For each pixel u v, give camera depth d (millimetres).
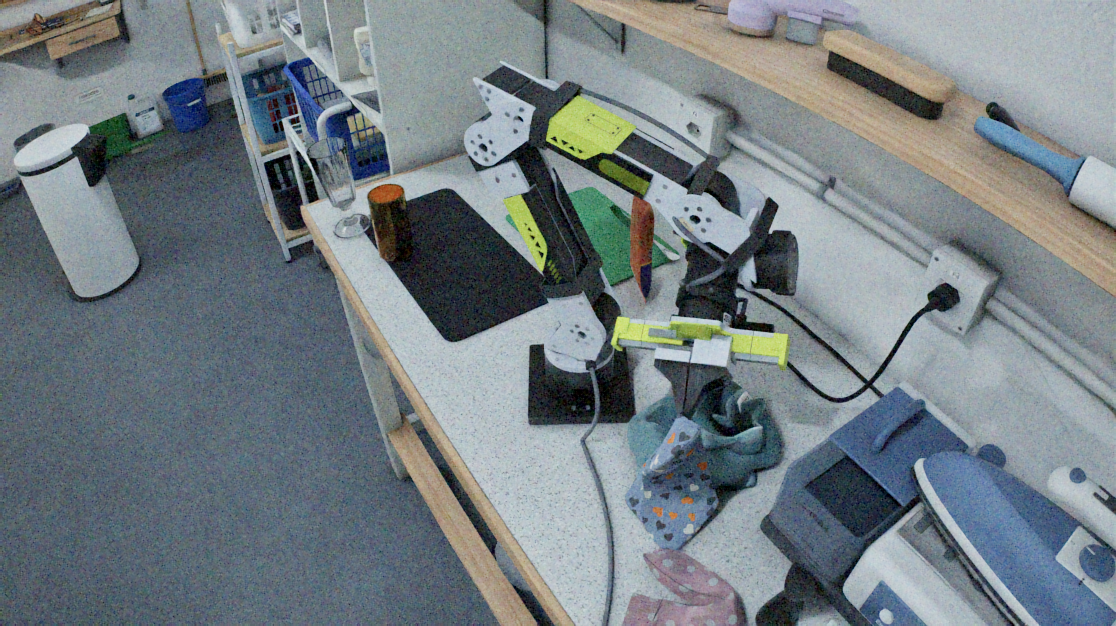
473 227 1271
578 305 834
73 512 1779
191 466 1933
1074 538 509
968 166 551
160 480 1889
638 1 902
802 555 724
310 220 1317
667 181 667
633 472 862
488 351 1031
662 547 777
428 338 1055
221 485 1884
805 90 668
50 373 2235
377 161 1945
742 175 1113
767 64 717
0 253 2900
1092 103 558
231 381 2204
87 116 3607
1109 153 562
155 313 2484
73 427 2037
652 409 894
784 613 659
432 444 2005
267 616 1580
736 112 1065
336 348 2317
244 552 1719
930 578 586
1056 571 493
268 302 2513
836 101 645
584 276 822
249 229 2901
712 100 1083
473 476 864
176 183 3279
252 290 2572
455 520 1568
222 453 1974
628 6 881
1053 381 720
